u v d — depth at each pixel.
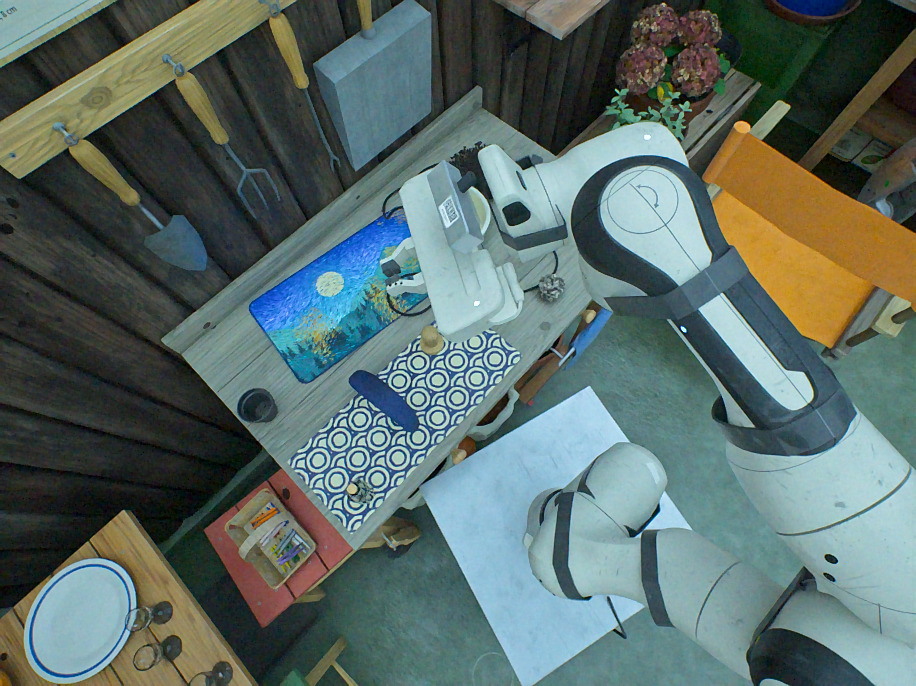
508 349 0.983
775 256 1.521
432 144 1.185
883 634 0.355
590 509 0.665
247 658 1.480
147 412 1.078
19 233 0.650
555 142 1.801
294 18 0.744
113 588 0.888
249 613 1.526
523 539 1.002
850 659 0.364
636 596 0.594
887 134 1.717
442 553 1.578
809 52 1.735
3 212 0.620
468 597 1.527
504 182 0.415
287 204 0.985
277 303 1.039
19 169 0.587
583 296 1.026
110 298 0.819
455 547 1.006
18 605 0.888
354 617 1.516
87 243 0.731
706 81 1.445
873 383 1.748
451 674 1.451
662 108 1.438
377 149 1.016
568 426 1.095
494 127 1.212
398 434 0.925
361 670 1.462
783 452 0.333
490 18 1.076
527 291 1.029
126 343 0.909
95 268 0.763
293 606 1.530
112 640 0.851
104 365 0.902
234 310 1.039
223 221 0.891
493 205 0.480
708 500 1.615
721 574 0.529
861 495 0.335
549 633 0.943
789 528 0.368
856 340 1.270
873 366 1.772
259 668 1.469
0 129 0.552
